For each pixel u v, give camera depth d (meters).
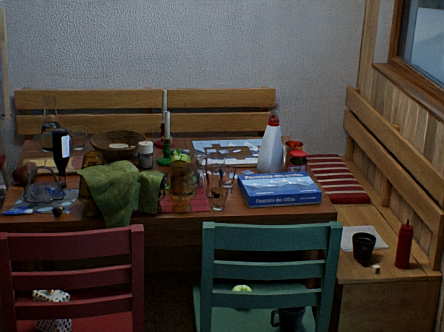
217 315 2.484
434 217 2.725
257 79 3.678
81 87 3.565
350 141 3.809
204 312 2.181
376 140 3.385
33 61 3.482
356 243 2.820
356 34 3.659
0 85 3.504
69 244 1.972
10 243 1.953
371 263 2.844
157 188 2.465
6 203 2.574
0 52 3.443
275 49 3.630
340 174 3.568
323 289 2.168
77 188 2.714
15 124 3.591
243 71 3.651
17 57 3.463
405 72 3.297
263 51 3.625
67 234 1.965
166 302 3.351
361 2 3.598
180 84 3.631
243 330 2.409
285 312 2.361
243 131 3.779
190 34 3.539
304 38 3.629
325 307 2.203
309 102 3.768
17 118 3.528
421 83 3.122
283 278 2.131
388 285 2.763
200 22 3.523
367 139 3.457
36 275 2.015
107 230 1.995
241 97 3.650
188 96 3.608
